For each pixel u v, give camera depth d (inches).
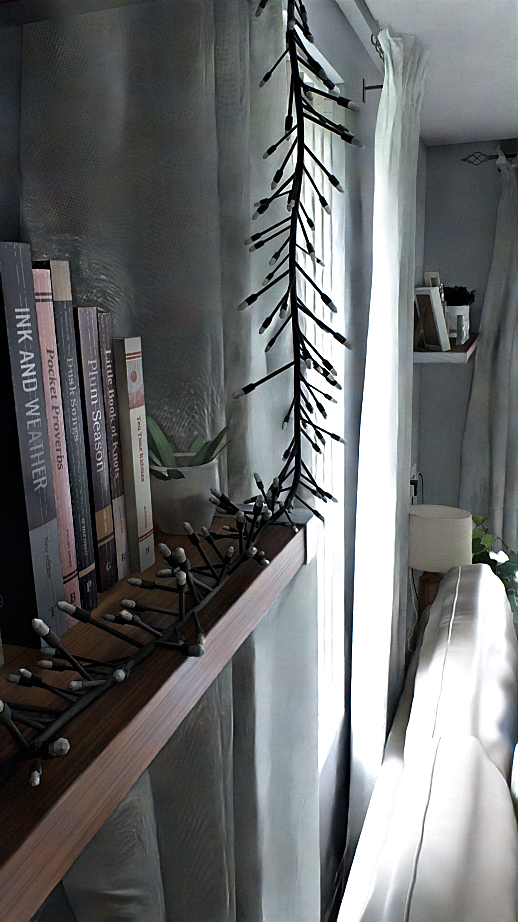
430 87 87.01
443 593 82.58
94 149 20.48
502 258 119.22
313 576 38.25
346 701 81.73
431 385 131.85
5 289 11.01
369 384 63.24
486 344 123.72
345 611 78.38
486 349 124.03
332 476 72.49
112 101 21.14
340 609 77.51
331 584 75.31
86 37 19.89
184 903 28.69
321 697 75.30
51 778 9.07
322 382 67.26
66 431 12.77
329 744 73.94
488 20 65.71
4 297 11.00
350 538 78.80
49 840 8.48
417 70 64.31
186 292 23.53
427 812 47.17
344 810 84.22
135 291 23.65
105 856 25.29
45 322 12.00
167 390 24.09
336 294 69.70
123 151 22.28
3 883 7.71
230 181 26.37
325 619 76.19
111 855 25.23
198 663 12.48
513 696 66.46
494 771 52.43
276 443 36.15
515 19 65.65
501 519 127.81
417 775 51.68
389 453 64.03
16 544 12.04
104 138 20.69
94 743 9.76
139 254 23.46
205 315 24.04
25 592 12.22
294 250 19.01
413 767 53.98
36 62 19.70
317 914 45.21
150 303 23.69
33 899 8.24
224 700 29.57
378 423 63.48
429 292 83.66
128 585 15.09
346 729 82.65
